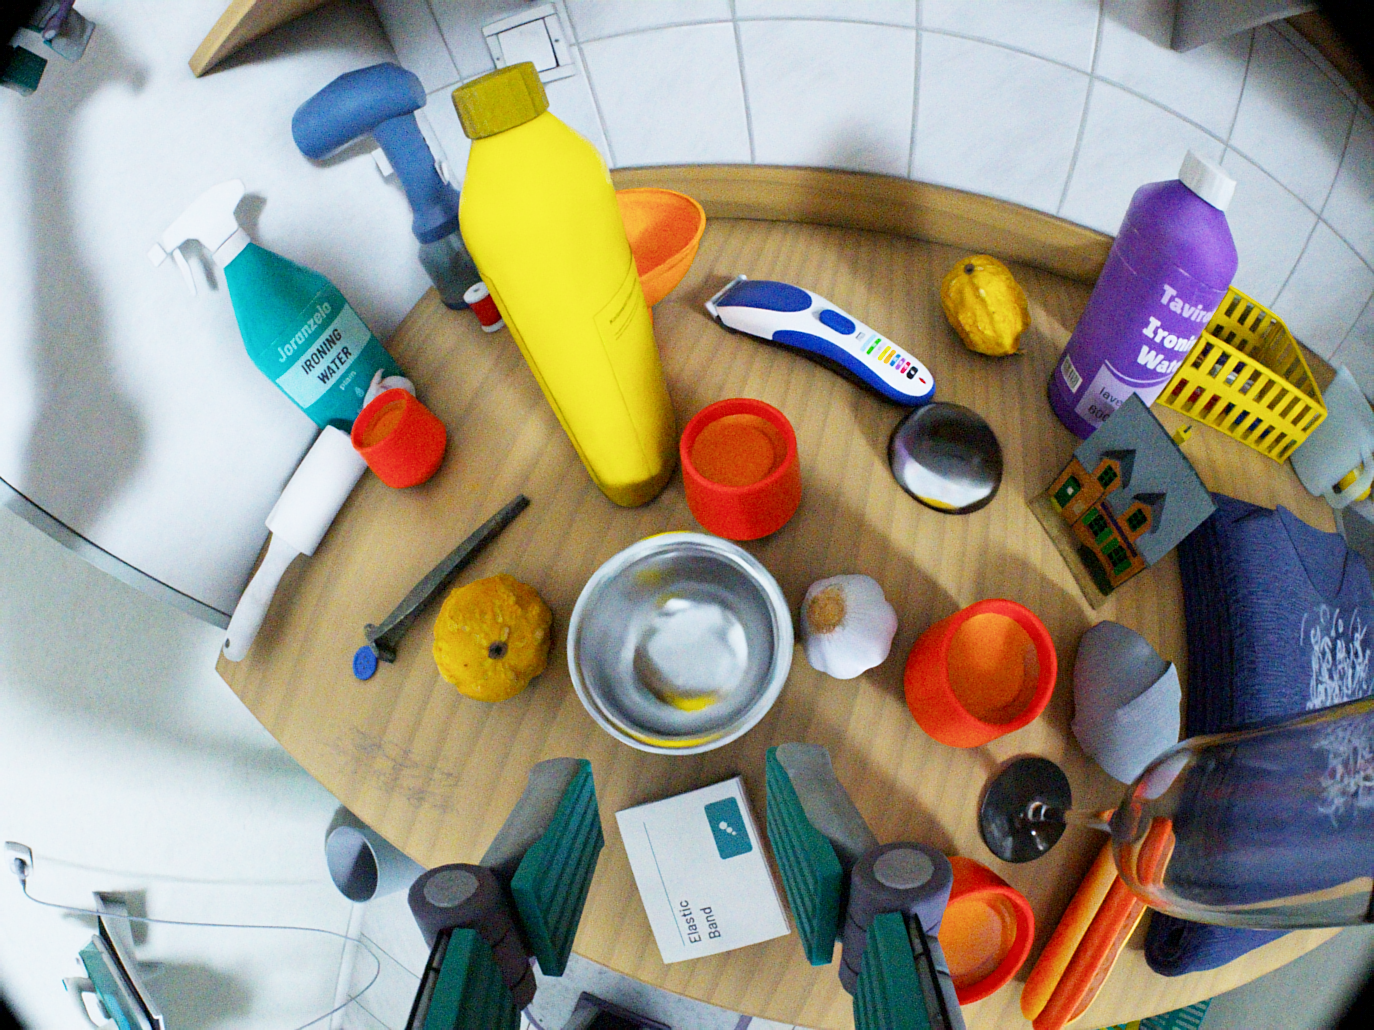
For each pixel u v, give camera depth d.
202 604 0.305
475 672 0.208
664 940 0.168
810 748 0.094
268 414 0.348
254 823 0.643
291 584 0.336
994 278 0.257
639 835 0.194
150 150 0.131
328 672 0.292
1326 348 0.161
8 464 0.096
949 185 0.330
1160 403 0.264
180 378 0.248
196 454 0.281
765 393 0.328
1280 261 0.156
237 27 0.104
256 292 0.247
